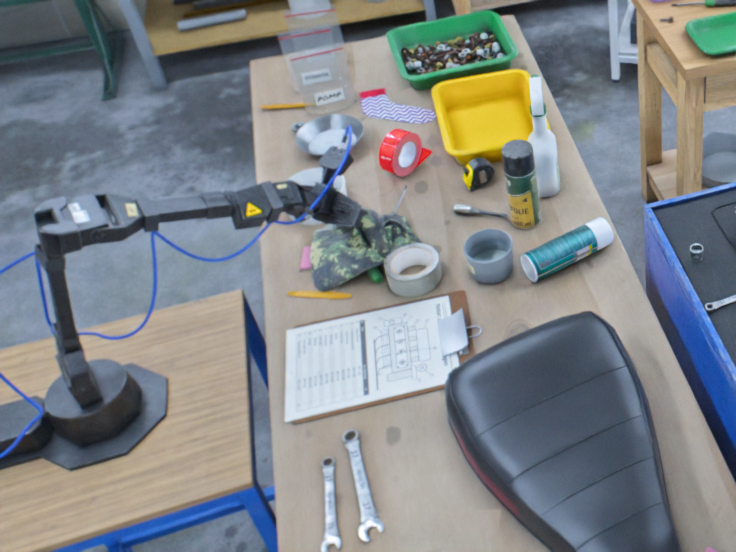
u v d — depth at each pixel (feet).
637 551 4.377
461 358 5.615
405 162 6.909
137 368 5.625
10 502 4.968
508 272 6.126
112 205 4.834
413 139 6.851
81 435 5.156
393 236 6.270
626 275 6.197
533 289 6.075
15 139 11.358
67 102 11.963
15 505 4.956
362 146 7.153
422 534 4.760
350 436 5.188
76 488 5.042
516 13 14.003
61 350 4.986
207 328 5.914
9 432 5.095
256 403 8.549
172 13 12.609
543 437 4.897
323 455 5.092
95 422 5.142
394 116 7.443
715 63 8.203
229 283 9.667
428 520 4.820
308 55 7.197
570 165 7.055
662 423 5.317
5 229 10.171
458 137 7.259
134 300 9.451
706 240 5.956
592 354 5.273
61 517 4.912
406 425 5.254
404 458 5.093
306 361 5.557
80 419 5.095
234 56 12.887
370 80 7.830
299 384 5.429
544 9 14.118
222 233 10.227
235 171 11.029
